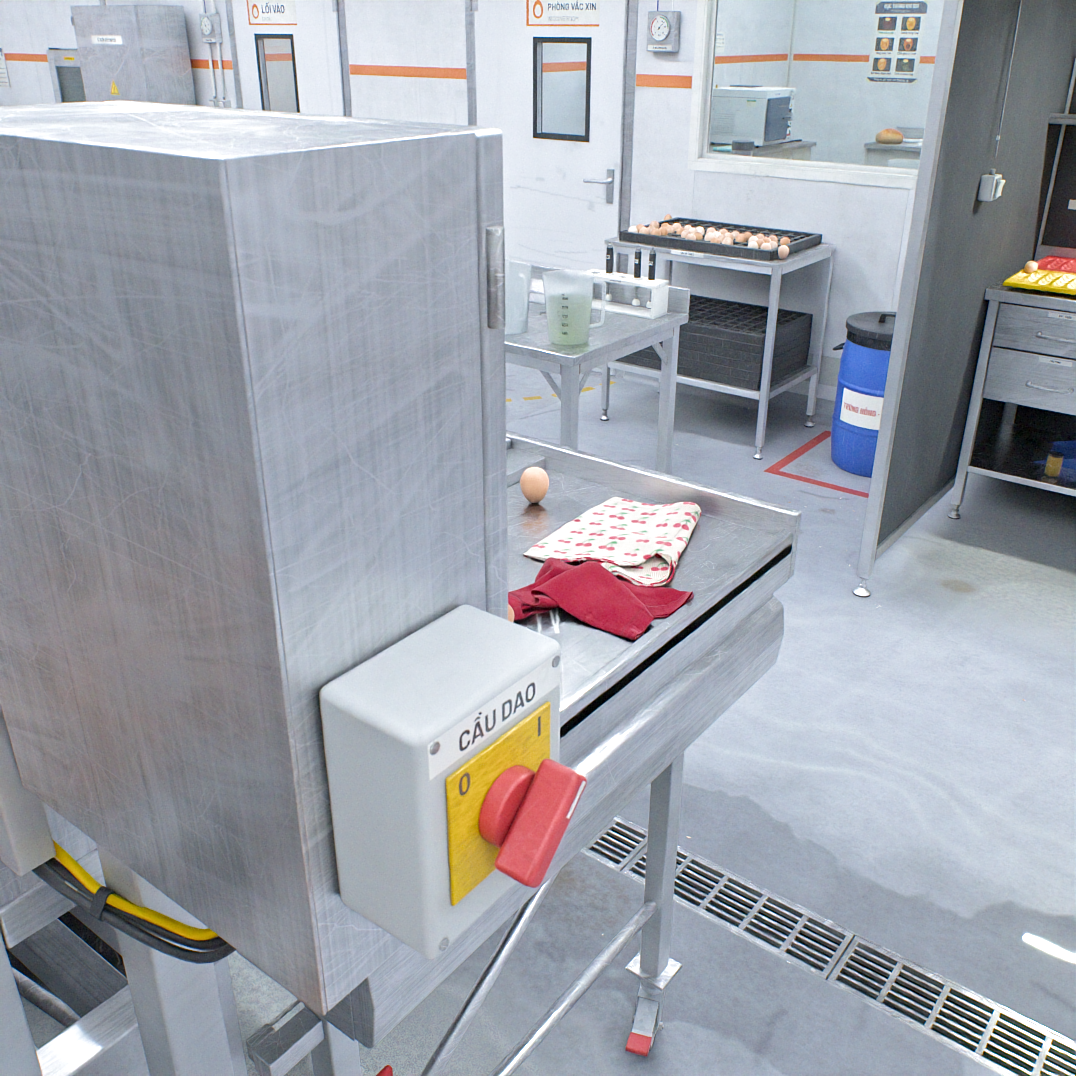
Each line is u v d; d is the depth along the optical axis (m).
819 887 2.361
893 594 3.580
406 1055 1.972
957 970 2.154
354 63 6.162
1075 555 3.849
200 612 0.514
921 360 3.387
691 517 1.522
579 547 1.468
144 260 0.441
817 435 4.969
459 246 0.506
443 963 1.045
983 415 4.225
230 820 0.573
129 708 0.603
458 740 0.493
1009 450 4.178
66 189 0.458
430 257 0.492
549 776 0.524
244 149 0.416
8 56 8.321
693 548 1.479
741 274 5.121
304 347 0.446
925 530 4.036
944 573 3.719
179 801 0.605
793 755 2.788
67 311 0.493
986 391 3.878
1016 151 3.601
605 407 5.115
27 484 0.583
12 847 0.778
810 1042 2.001
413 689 0.505
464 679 0.513
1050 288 3.635
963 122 3.093
